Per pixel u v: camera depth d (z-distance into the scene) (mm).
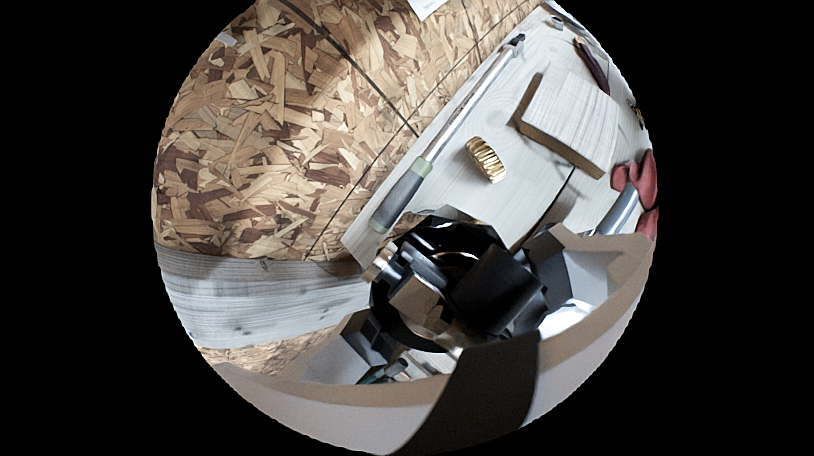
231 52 112
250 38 117
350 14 168
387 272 57
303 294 331
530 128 264
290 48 156
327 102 231
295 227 318
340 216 384
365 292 540
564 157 262
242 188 214
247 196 225
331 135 266
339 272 427
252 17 96
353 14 170
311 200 310
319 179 297
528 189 280
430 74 311
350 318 77
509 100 310
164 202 124
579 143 223
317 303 388
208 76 108
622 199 139
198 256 192
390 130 336
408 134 373
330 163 294
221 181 187
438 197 330
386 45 227
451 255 68
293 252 348
